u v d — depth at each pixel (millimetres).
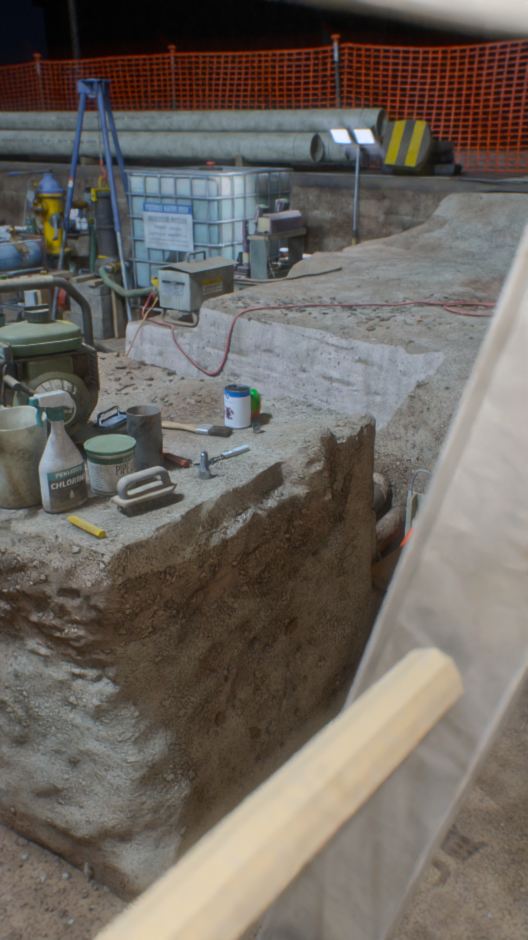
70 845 2077
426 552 425
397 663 461
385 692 387
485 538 401
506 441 378
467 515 403
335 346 3351
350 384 3330
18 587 1836
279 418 2435
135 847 1963
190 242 6721
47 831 2120
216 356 3727
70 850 2084
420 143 7405
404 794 489
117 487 1800
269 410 2504
